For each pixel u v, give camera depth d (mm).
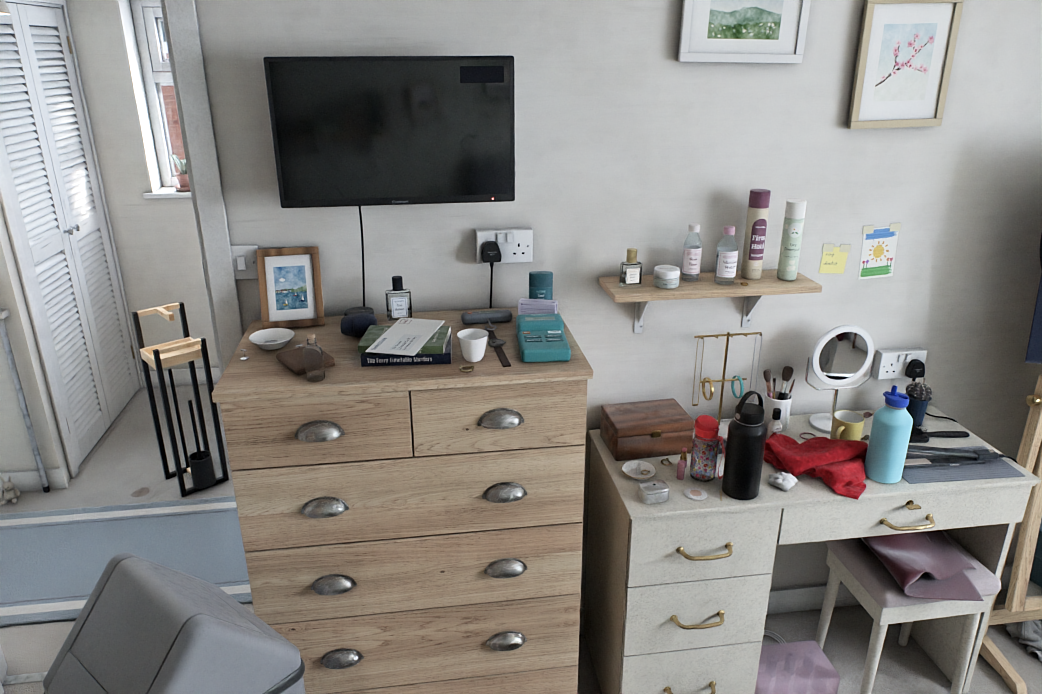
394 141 1728
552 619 1884
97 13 3618
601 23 1818
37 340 3149
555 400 1662
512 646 1864
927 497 1927
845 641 2452
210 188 1814
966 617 2111
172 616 1368
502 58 1697
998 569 2083
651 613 1936
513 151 1776
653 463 2026
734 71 1905
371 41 1760
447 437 1657
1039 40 1989
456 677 1908
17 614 2568
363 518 1701
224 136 1790
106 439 3734
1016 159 2104
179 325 4221
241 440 1590
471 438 1666
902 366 2264
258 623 1568
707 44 1850
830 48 1918
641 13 1823
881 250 2145
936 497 1931
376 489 1679
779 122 1969
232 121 1780
